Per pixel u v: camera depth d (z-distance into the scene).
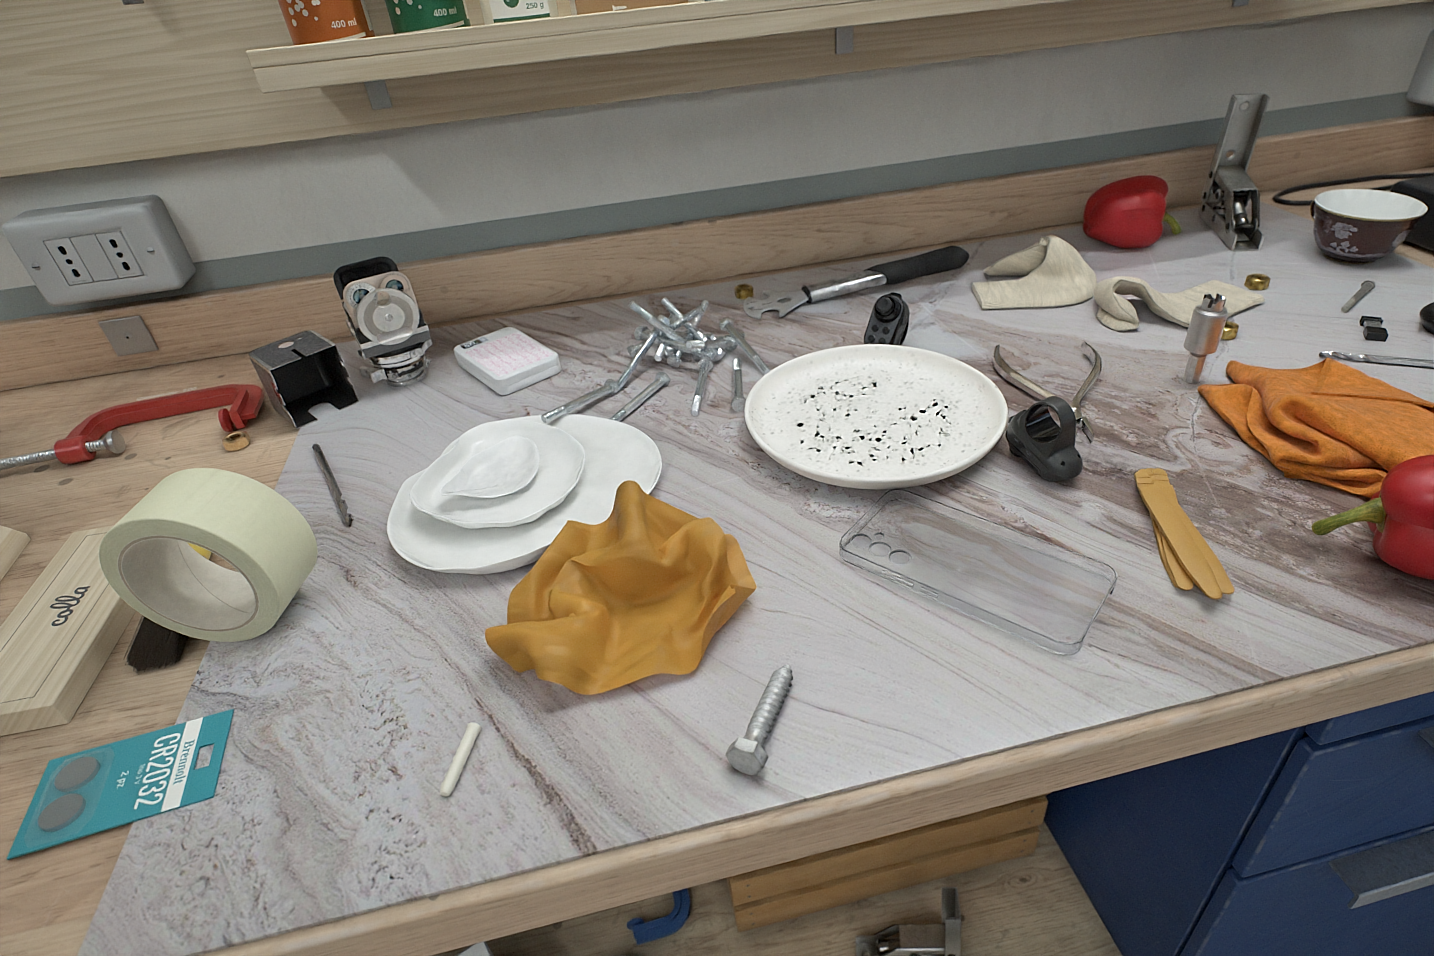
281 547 0.492
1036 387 0.678
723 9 0.661
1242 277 0.847
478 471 0.637
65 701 0.474
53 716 0.469
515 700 0.461
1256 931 0.815
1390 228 0.805
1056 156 0.980
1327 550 0.512
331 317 0.878
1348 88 1.018
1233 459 0.595
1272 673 0.438
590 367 0.788
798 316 0.848
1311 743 0.624
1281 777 0.654
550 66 0.776
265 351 0.725
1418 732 0.634
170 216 0.806
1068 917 1.002
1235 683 0.435
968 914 1.014
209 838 0.404
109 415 0.754
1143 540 0.531
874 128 0.914
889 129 0.918
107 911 0.377
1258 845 0.696
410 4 0.655
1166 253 0.912
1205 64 0.958
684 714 0.445
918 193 0.948
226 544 0.464
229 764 0.440
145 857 0.398
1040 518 0.557
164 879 0.388
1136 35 0.886
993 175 0.976
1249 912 0.779
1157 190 0.899
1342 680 0.437
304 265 0.859
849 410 0.673
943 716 0.431
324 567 0.570
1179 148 1.011
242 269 0.848
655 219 0.915
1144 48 0.931
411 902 0.373
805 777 0.408
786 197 0.934
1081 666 0.452
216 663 0.502
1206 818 0.756
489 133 0.828
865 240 0.967
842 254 0.970
